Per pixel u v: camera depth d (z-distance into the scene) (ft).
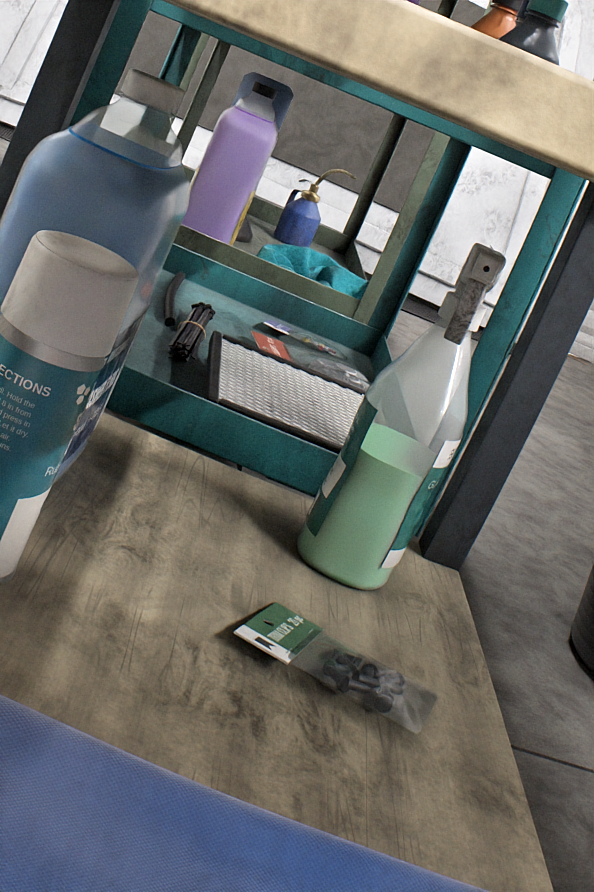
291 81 10.037
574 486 5.754
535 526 4.859
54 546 2.193
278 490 2.980
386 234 9.659
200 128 9.928
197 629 2.073
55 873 1.243
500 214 9.674
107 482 2.610
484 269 2.451
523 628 3.671
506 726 2.920
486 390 3.113
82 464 2.656
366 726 1.914
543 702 3.140
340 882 1.386
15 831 1.297
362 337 5.139
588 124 0.700
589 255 2.823
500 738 2.013
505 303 3.109
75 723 1.624
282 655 2.009
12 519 1.932
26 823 1.322
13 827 1.303
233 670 1.964
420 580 2.702
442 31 0.710
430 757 1.867
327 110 9.969
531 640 3.588
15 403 1.906
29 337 1.915
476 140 3.131
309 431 3.338
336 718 1.910
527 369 2.838
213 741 1.708
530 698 3.143
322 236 7.892
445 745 1.927
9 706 1.546
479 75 0.708
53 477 1.986
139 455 2.855
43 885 1.213
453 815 1.692
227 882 1.335
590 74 9.922
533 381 2.836
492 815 1.723
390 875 1.408
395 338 7.875
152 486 2.690
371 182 7.870
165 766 1.592
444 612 2.552
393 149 7.798
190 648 1.991
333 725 1.882
